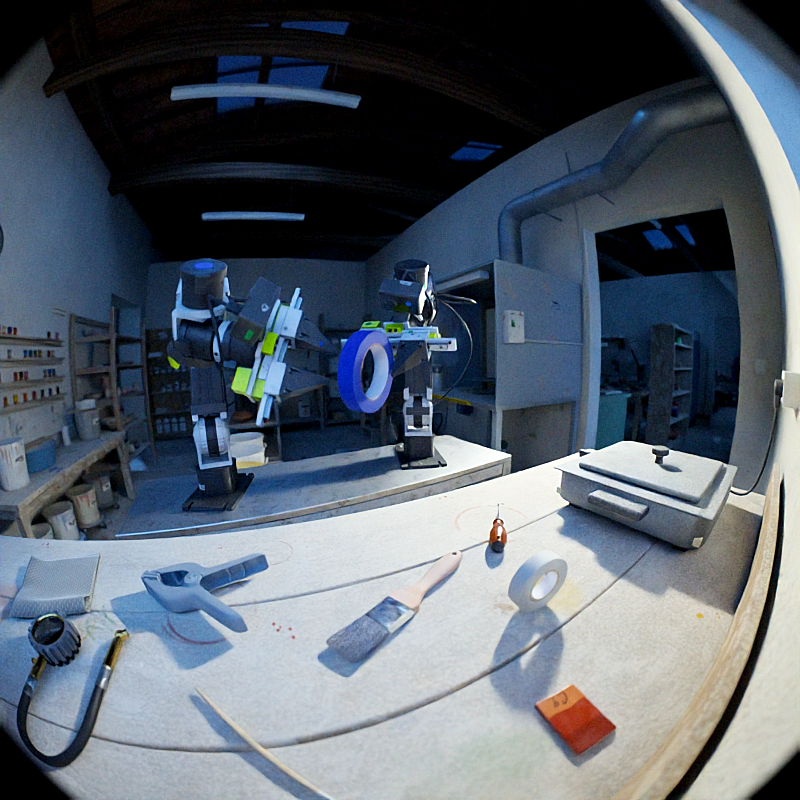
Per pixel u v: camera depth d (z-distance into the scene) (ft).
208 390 1.985
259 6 2.627
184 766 0.257
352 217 24.705
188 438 14.482
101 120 3.695
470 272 5.749
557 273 6.689
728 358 21.258
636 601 0.883
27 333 3.755
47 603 0.497
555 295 5.740
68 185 3.909
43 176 2.608
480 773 0.375
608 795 0.200
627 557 1.173
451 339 1.620
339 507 2.164
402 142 11.427
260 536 1.494
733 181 2.524
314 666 0.739
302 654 0.782
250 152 9.793
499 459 2.994
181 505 1.801
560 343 5.815
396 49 4.385
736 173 2.397
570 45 5.864
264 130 9.236
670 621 0.718
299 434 15.838
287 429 16.960
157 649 0.630
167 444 13.149
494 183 7.980
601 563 1.176
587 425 6.453
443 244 10.790
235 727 0.439
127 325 11.937
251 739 0.418
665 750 0.212
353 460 3.037
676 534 1.076
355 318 18.665
